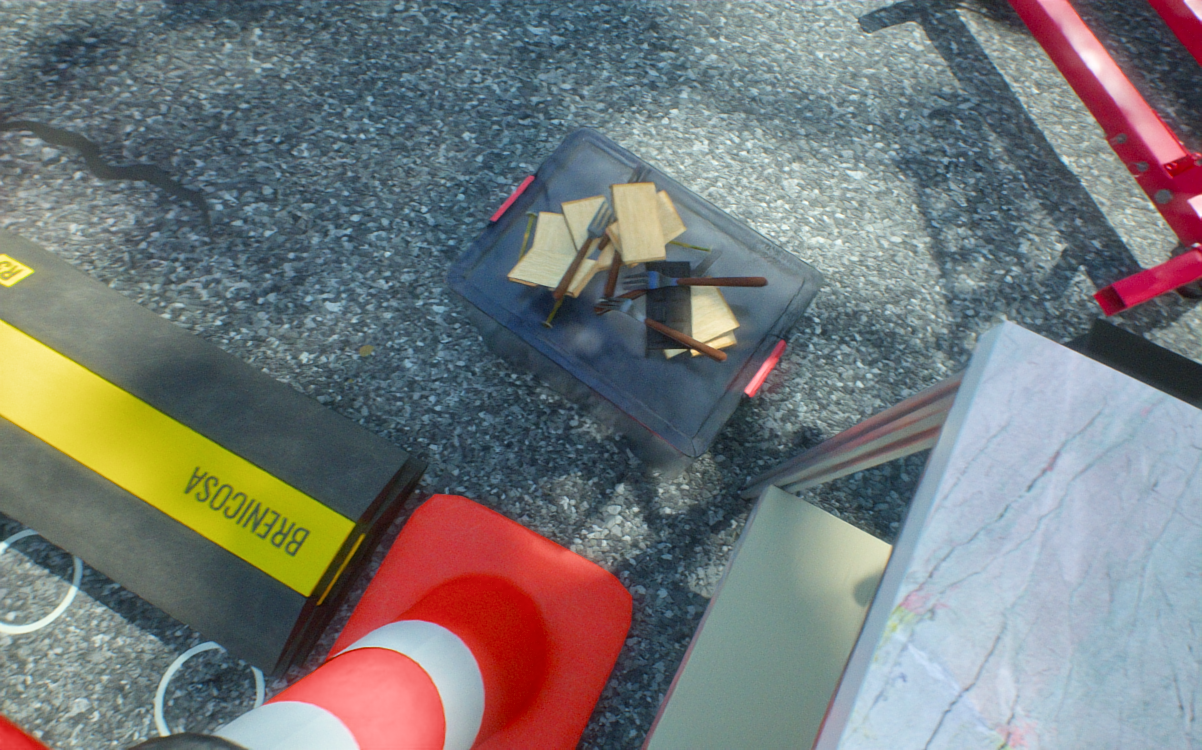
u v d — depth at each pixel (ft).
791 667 2.545
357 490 3.044
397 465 3.153
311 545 2.938
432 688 1.710
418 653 1.802
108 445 3.057
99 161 4.017
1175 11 4.018
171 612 2.969
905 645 1.021
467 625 2.264
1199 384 1.164
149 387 3.153
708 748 2.459
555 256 2.724
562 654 3.095
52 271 3.433
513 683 2.449
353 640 3.108
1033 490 1.095
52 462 3.038
